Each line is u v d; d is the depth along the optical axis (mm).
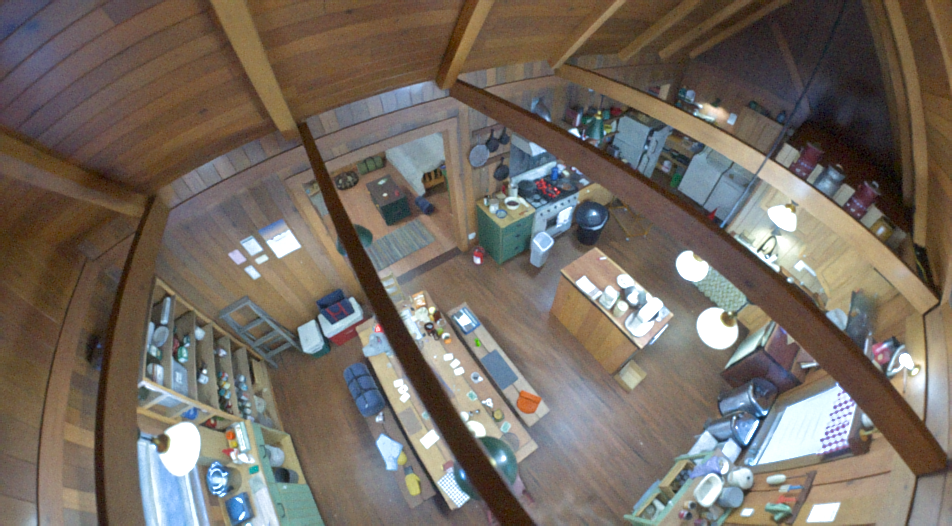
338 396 3250
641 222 5265
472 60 2544
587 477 2732
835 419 1398
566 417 3159
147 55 748
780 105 3852
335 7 1252
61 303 977
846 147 3099
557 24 2437
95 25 428
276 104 1599
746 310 3611
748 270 1203
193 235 2022
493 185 4152
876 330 1636
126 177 1240
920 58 832
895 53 1421
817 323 964
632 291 3107
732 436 2453
